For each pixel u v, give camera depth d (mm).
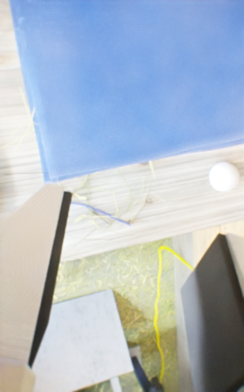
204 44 513
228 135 562
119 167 524
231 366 66
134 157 519
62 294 1512
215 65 527
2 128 459
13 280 54
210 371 73
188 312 88
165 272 1654
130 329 1673
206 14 503
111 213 539
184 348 1706
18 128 463
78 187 512
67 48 451
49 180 494
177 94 518
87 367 1427
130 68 487
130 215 550
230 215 612
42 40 440
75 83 467
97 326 1495
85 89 473
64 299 1522
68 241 528
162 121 520
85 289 1542
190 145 545
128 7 467
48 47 444
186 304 91
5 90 449
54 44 445
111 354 1463
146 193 549
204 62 520
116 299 1605
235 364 65
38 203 70
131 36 477
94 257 1516
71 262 1488
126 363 1460
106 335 1488
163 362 1779
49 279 59
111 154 507
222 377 68
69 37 449
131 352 1695
